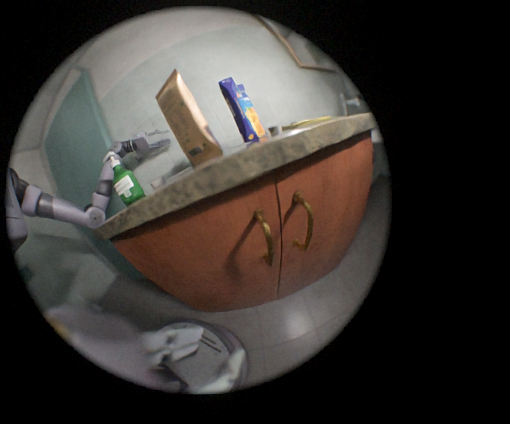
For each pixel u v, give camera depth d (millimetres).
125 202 280
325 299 222
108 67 273
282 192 152
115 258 829
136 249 245
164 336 57
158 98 155
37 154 476
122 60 264
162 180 263
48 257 471
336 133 77
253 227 183
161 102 147
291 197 153
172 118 154
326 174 124
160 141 463
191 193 146
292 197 152
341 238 179
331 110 262
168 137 489
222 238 199
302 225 172
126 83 352
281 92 319
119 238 237
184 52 272
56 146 415
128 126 469
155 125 466
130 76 332
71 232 904
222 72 323
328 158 112
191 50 264
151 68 318
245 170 127
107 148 464
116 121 454
